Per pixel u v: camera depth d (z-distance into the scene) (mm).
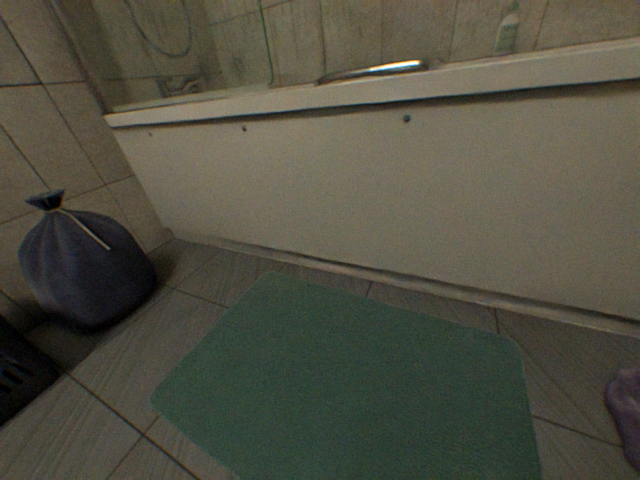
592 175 412
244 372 576
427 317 638
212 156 768
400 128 498
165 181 950
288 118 590
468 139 459
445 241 589
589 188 423
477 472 390
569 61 347
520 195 472
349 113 524
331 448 438
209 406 523
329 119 550
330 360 574
